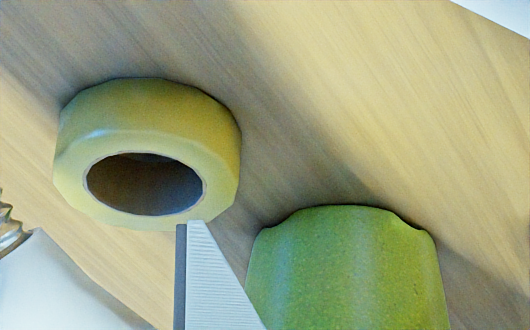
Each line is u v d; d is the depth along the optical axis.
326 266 0.396
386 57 0.354
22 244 0.229
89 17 0.349
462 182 0.401
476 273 0.445
